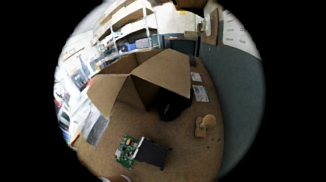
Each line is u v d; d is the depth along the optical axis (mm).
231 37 87
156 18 768
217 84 248
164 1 422
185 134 153
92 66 1845
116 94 99
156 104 242
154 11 630
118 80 115
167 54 218
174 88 111
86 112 193
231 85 140
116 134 161
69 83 182
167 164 98
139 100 176
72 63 837
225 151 74
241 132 56
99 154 93
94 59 1830
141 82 158
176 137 151
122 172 70
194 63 436
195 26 689
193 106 216
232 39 87
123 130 174
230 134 92
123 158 104
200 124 145
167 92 281
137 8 418
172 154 118
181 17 644
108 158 94
